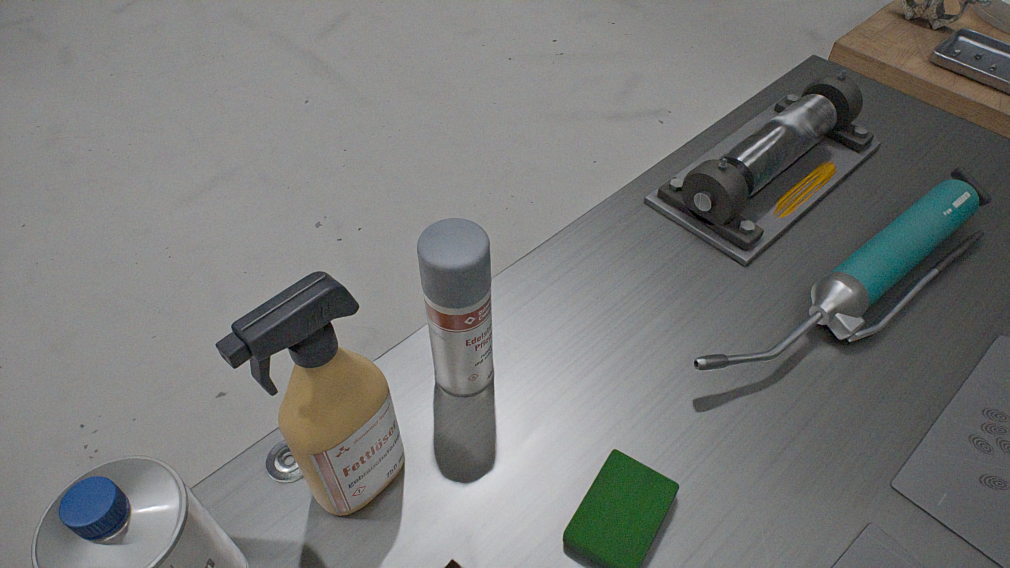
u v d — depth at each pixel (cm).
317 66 273.7
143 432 166.7
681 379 73.2
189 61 276.0
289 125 248.0
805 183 92.5
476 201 221.4
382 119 250.4
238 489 65.1
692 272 83.3
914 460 66.7
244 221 215.2
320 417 52.1
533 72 271.0
